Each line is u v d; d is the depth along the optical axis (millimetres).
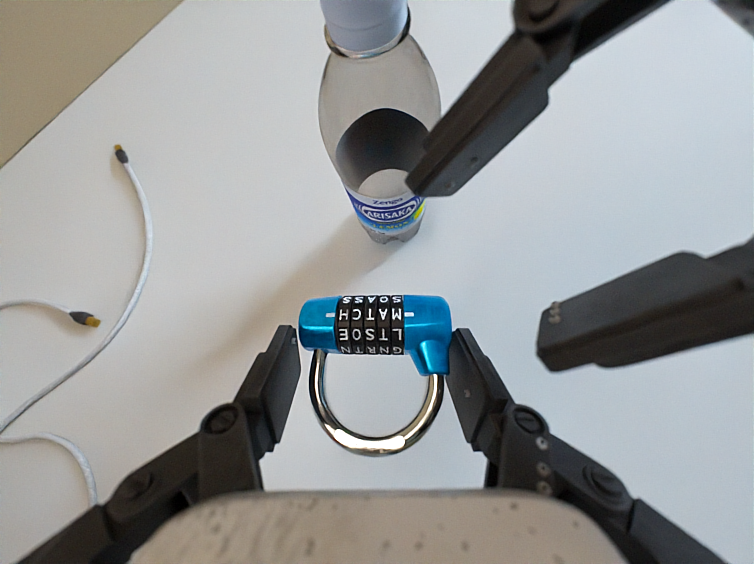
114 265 326
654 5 54
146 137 356
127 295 316
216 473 62
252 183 321
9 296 339
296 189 311
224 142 337
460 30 321
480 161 79
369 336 112
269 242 304
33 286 337
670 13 290
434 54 320
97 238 337
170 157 344
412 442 98
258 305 292
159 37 387
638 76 282
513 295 259
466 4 327
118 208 341
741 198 248
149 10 377
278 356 97
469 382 97
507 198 277
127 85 378
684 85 274
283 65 347
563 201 269
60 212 353
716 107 265
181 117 354
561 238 263
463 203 282
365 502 53
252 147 330
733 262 50
